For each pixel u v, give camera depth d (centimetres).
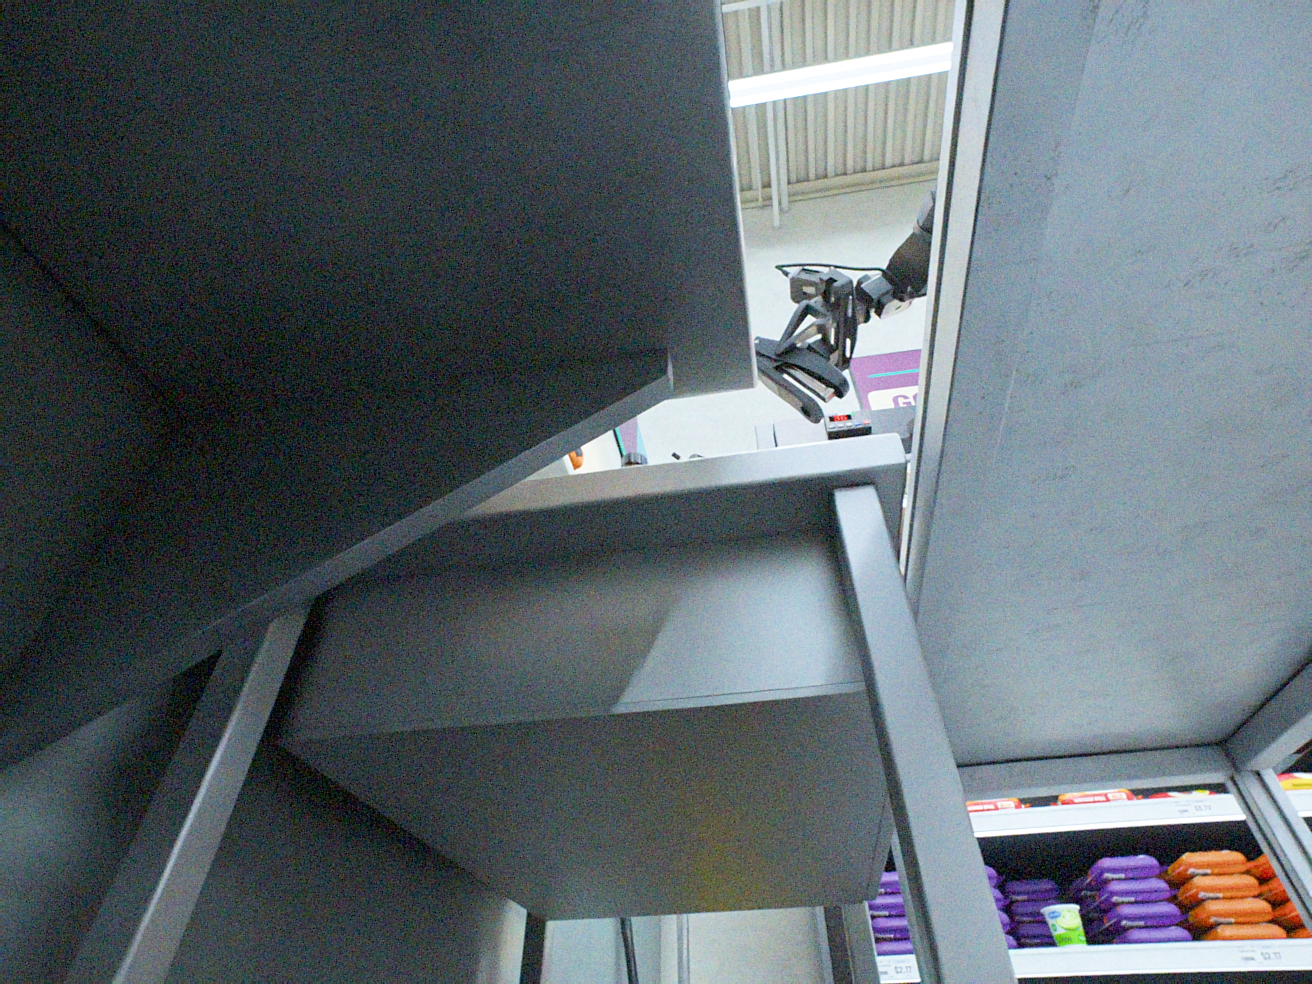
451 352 48.8
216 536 43.5
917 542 53.9
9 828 38.1
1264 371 44.0
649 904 88.9
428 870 80.9
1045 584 61.6
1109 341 42.1
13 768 38.6
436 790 56.7
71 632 40.0
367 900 68.7
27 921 38.5
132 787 45.4
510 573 55.9
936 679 66.6
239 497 45.7
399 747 50.1
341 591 57.5
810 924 203.5
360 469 45.5
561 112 37.2
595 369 48.6
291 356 48.8
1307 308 40.6
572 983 125.2
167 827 40.9
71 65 35.2
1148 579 61.4
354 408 50.3
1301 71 31.3
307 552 41.2
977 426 42.0
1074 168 34.2
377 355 48.9
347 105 36.7
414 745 49.9
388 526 41.6
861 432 186.6
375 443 47.1
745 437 344.8
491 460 44.0
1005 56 27.2
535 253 43.4
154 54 34.8
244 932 53.0
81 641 39.4
